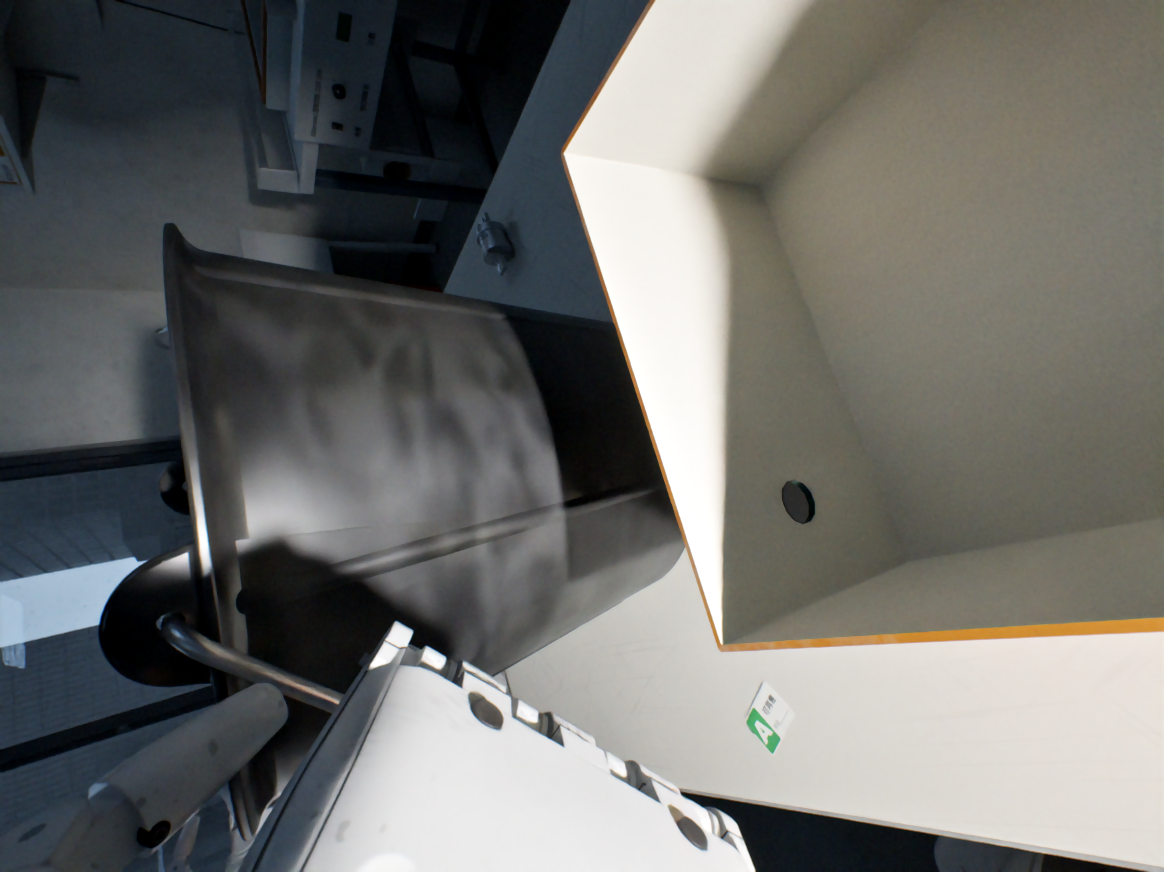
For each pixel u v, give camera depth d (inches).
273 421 8.79
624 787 3.84
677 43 8.23
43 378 96.96
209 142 86.27
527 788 3.12
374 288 12.19
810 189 11.27
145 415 101.59
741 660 14.47
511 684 27.25
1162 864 8.19
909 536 10.44
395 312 11.54
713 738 15.70
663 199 10.54
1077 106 7.87
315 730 9.61
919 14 9.04
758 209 11.95
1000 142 8.63
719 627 7.95
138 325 106.70
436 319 12.02
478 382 11.40
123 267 102.88
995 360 8.99
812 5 8.29
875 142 10.13
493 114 90.43
